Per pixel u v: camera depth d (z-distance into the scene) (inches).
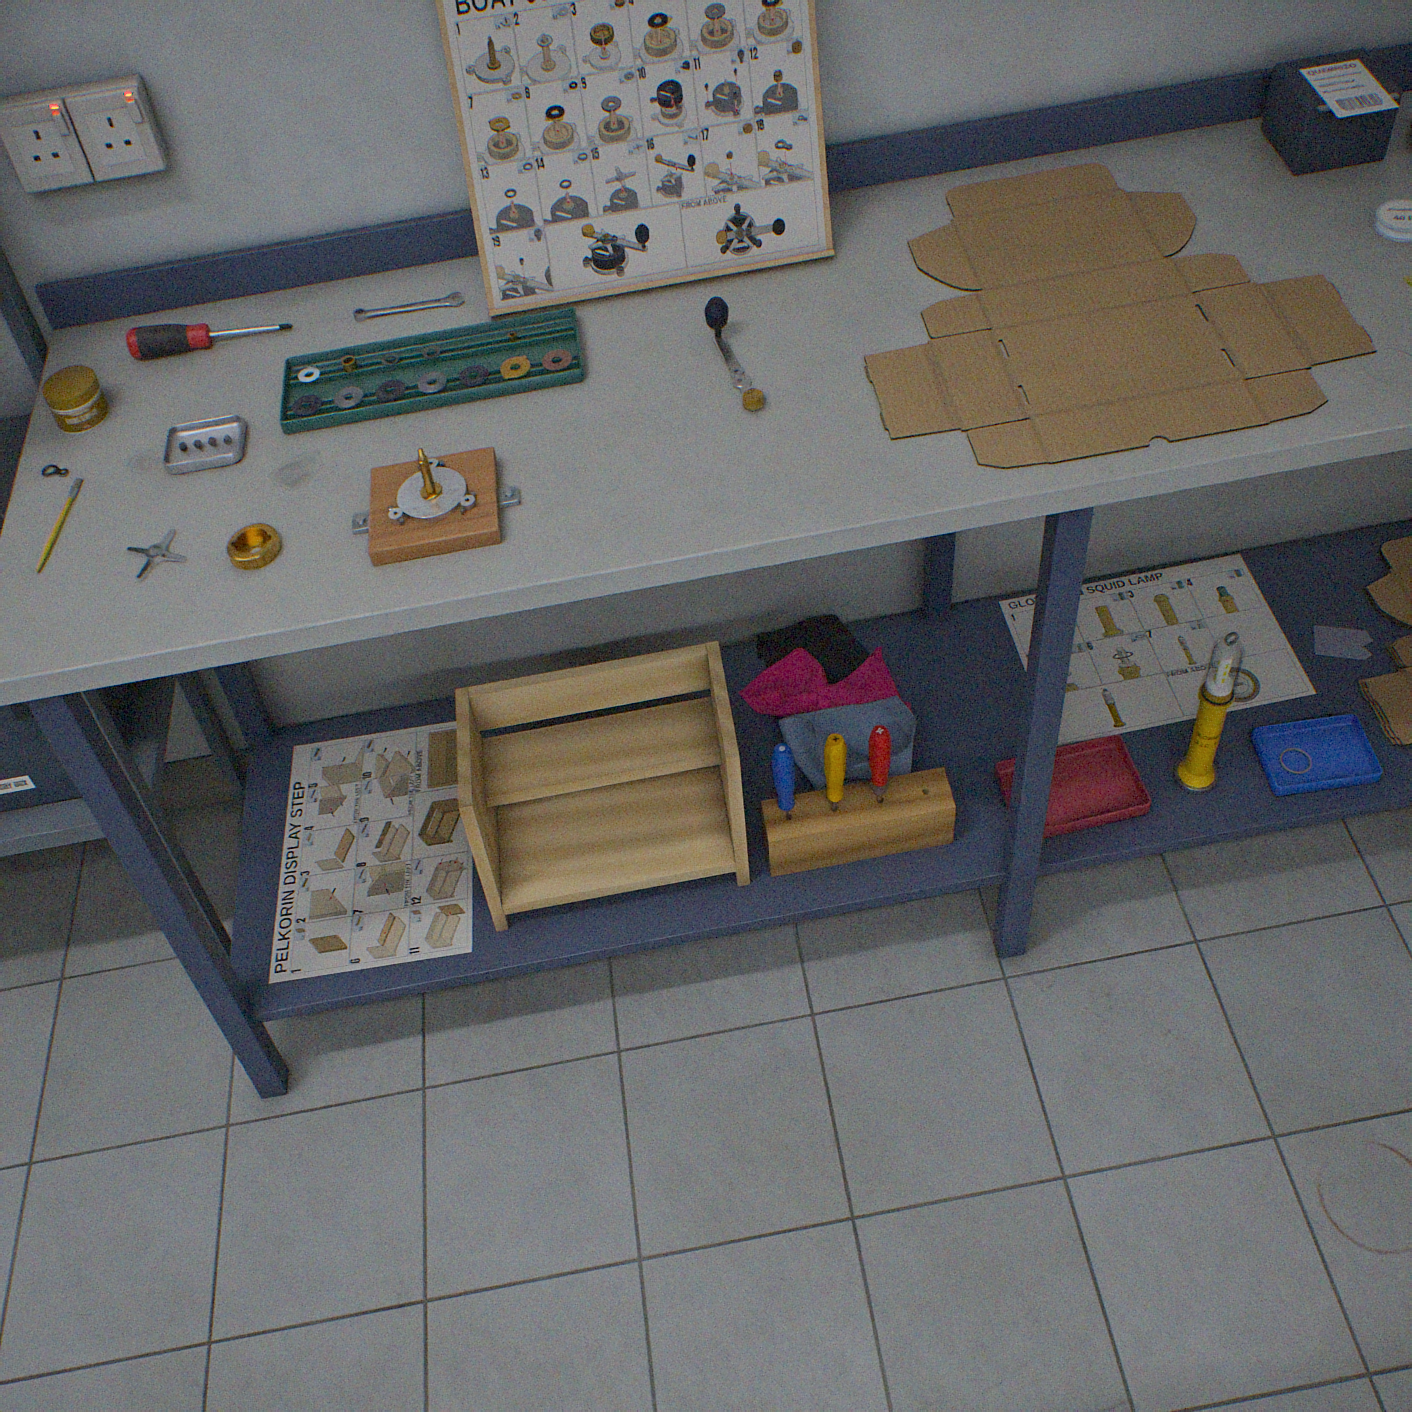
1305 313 59.81
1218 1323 67.85
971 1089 76.22
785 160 63.74
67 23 59.42
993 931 81.96
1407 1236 69.47
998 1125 74.86
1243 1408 65.50
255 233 66.91
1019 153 68.98
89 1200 77.11
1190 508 87.80
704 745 75.59
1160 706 82.18
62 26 59.47
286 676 86.63
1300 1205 70.91
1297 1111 73.80
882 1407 66.98
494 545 55.99
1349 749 78.97
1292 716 80.88
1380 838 83.31
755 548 54.83
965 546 87.29
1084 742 80.00
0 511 66.87
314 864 80.99
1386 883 81.46
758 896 76.91
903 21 64.40
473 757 72.73
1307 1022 76.74
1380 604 84.84
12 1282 74.70
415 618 54.80
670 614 87.66
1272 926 80.53
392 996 76.00
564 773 75.33
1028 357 59.76
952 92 67.06
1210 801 77.89
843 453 57.36
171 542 57.92
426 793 83.37
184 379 64.70
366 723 87.19
